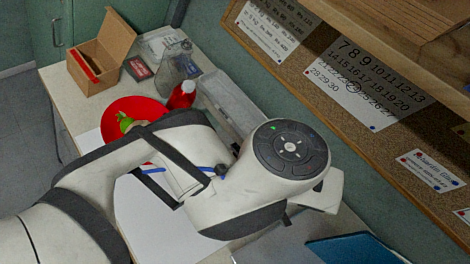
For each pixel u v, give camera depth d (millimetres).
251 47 930
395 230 755
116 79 1008
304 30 761
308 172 291
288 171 296
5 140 1893
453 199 622
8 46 1953
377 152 714
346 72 709
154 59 1104
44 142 1892
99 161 325
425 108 607
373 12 416
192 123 389
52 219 252
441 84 359
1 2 1666
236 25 952
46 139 1904
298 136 307
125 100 909
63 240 238
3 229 241
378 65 648
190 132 383
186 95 828
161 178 852
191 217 367
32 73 2202
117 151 343
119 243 255
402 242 751
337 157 816
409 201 703
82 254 236
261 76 947
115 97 1010
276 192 312
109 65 1023
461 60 376
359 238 581
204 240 763
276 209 328
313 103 811
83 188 288
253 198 321
